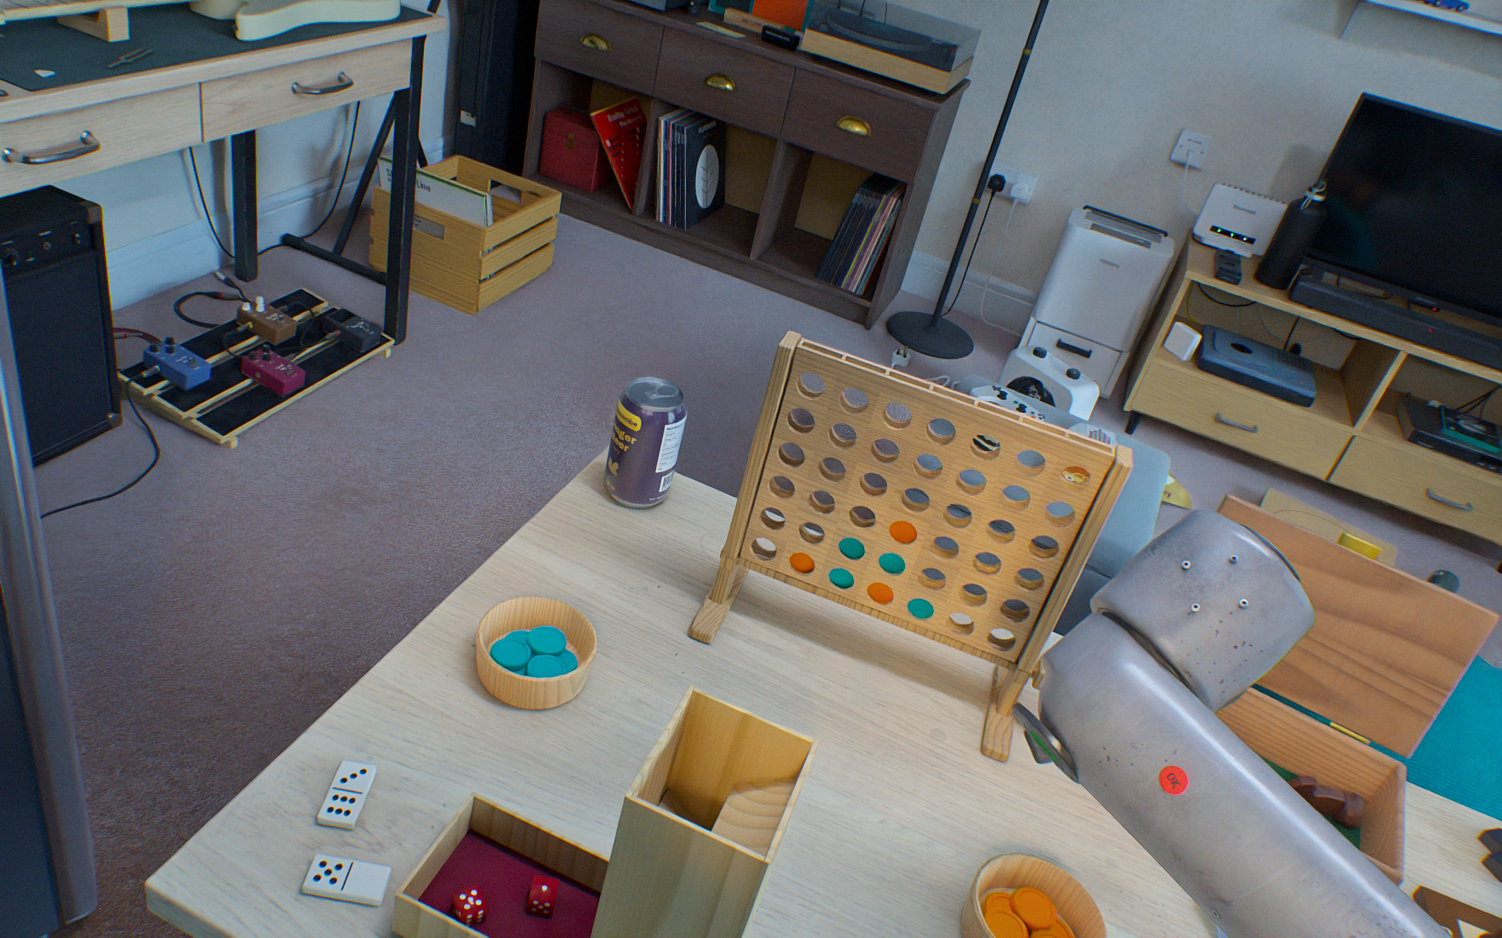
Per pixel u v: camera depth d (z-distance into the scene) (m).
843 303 3.318
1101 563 1.927
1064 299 3.131
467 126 3.445
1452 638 0.844
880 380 0.801
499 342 2.781
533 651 0.842
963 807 0.818
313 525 2.058
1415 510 2.820
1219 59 2.993
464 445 2.376
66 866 1.250
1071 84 3.166
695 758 0.607
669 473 1.034
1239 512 0.898
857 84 2.969
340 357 2.496
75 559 1.859
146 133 1.734
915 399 0.798
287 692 1.718
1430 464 2.758
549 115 3.468
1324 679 0.888
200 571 1.897
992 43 3.202
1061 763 0.482
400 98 2.349
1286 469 3.103
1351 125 2.665
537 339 2.834
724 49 3.084
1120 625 0.483
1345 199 2.738
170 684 1.684
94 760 1.547
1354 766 0.884
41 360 1.939
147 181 2.501
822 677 0.905
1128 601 0.479
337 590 1.929
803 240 3.569
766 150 3.580
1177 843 0.434
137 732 1.600
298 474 2.175
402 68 2.277
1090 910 0.725
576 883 0.694
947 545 2.057
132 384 2.202
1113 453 0.772
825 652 0.931
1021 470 0.810
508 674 0.790
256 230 2.723
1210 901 0.427
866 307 3.294
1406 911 0.391
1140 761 0.445
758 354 3.022
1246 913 0.413
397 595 1.949
